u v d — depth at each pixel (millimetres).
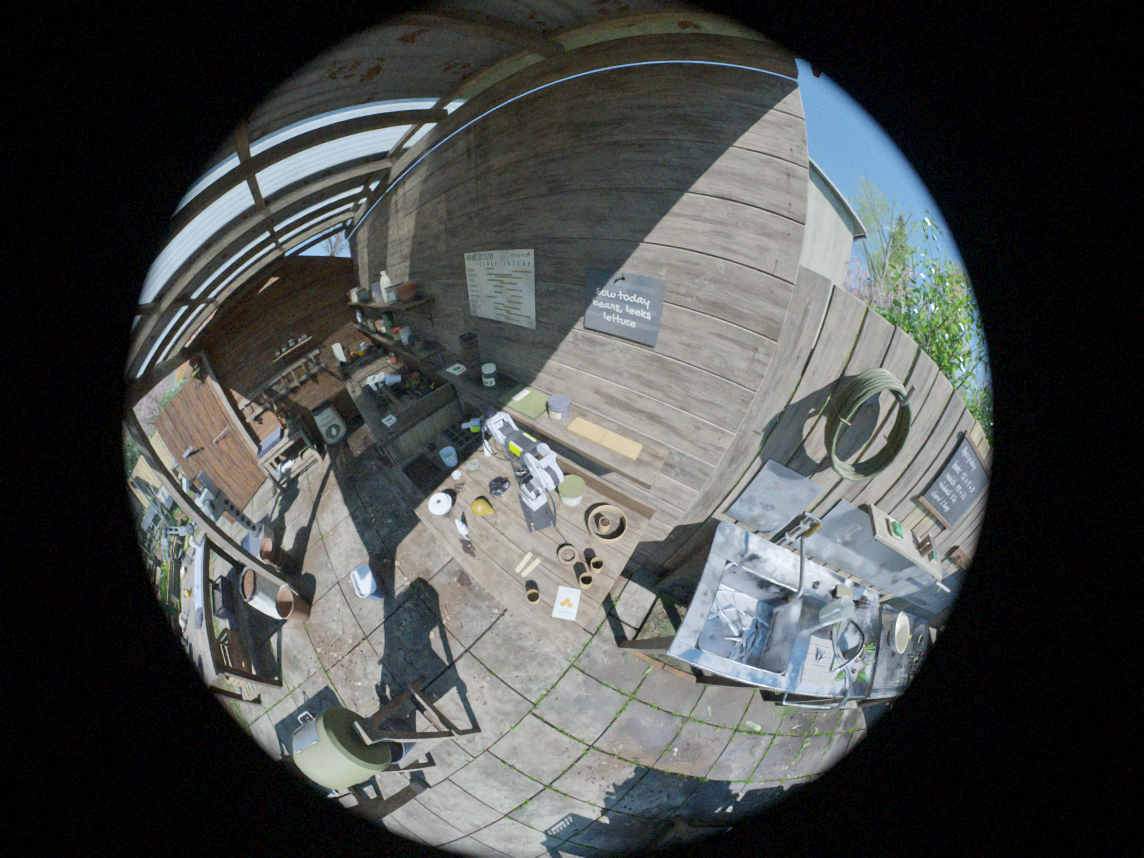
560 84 246
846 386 341
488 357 1177
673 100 185
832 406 393
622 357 739
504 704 816
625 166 385
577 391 937
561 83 243
